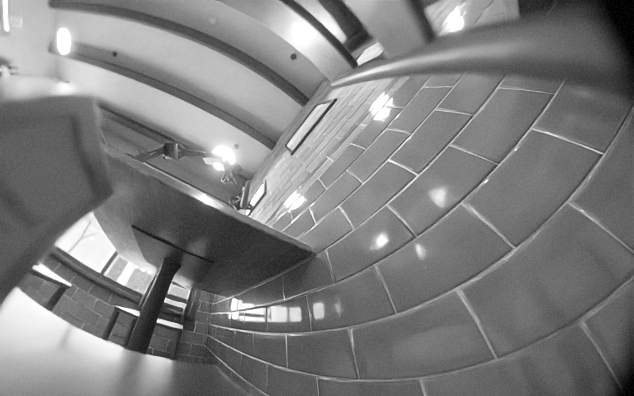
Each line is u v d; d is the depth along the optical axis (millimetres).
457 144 88
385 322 128
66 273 368
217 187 2329
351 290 212
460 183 86
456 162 92
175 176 1835
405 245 156
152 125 1484
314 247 367
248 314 491
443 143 113
